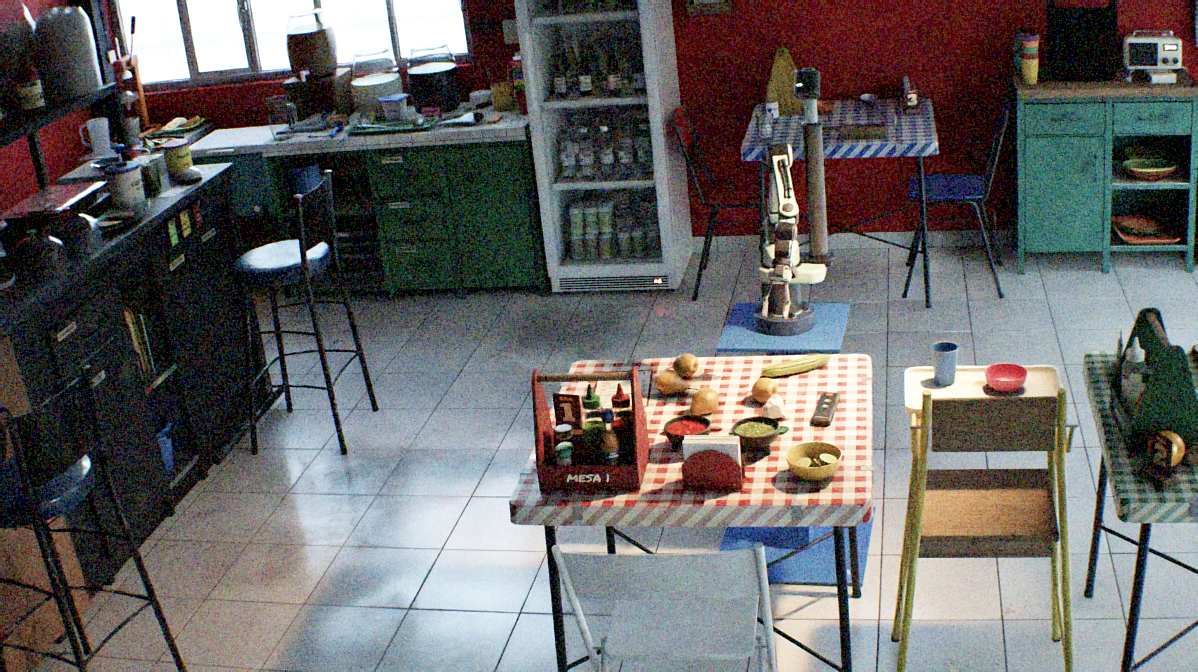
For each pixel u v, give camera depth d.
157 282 4.719
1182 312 5.488
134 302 4.789
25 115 4.474
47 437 3.332
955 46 6.071
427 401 5.475
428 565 4.328
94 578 4.282
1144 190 6.147
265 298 6.820
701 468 3.063
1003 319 5.618
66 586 3.879
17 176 6.399
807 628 3.801
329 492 4.848
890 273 6.231
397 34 6.661
